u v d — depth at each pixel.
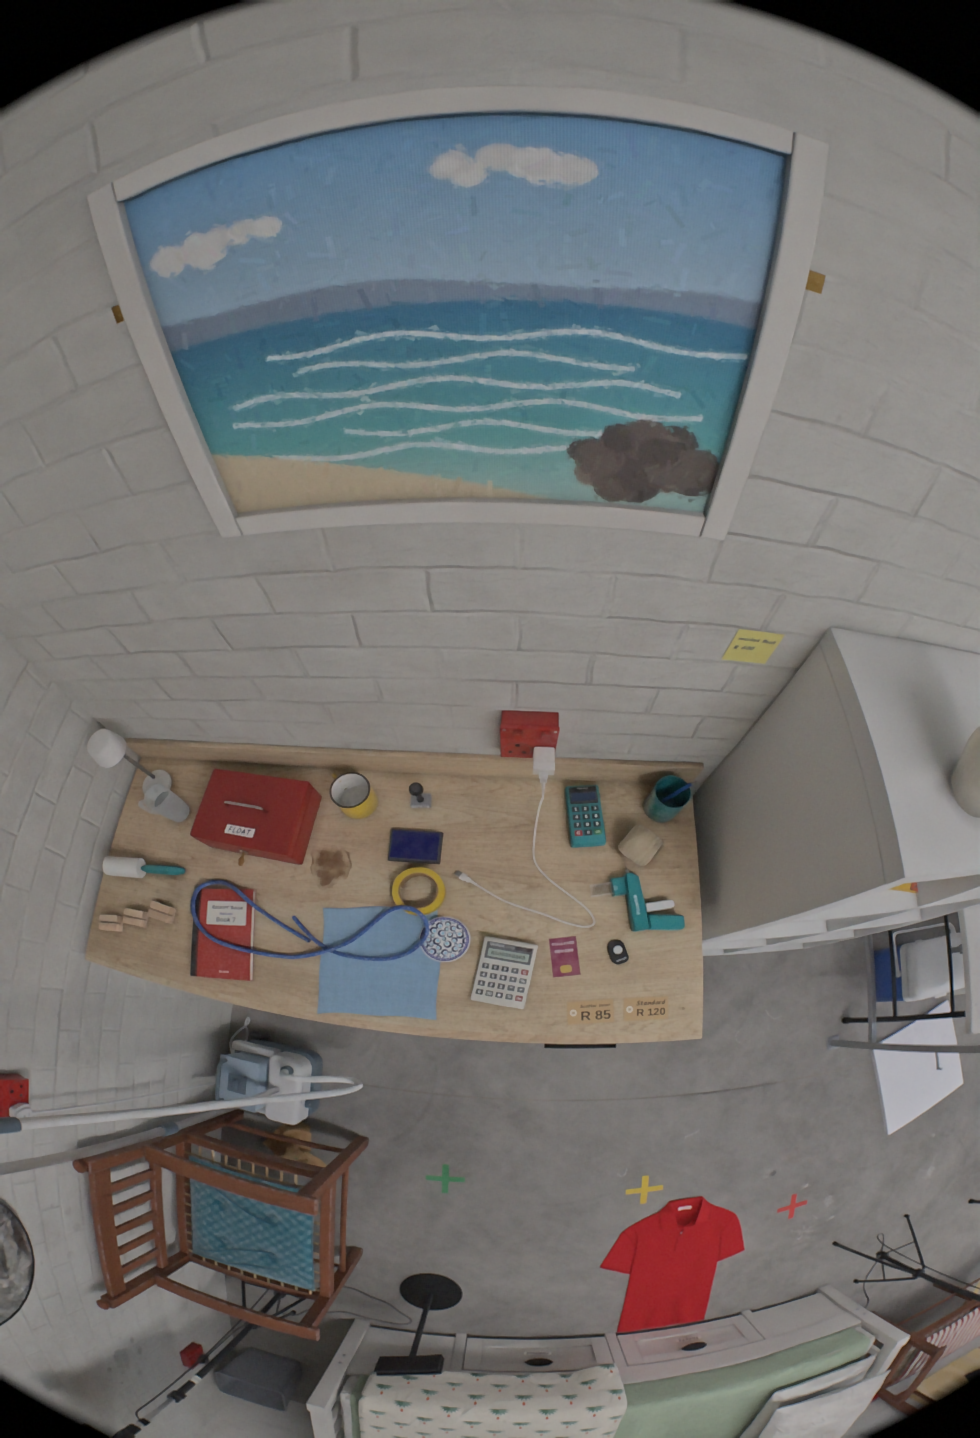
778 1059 1.459
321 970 0.923
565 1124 1.408
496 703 0.883
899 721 0.530
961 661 0.583
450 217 0.215
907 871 0.432
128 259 0.192
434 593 0.641
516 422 0.403
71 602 0.645
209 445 0.415
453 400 0.383
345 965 0.929
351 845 1.062
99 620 0.692
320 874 1.029
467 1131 1.405
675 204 0.183
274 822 0.997
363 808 1.053
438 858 1.030
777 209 0.160
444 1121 1.427
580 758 1.053
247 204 0.180
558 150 0.150
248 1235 0.828
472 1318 0.915
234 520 0.503
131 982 1.101
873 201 0.115
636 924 0.933
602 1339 0.781
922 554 0.461
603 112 0.105
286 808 1.013
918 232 0.122
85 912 0.969
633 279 0.257
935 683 0.561
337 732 1.021
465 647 0.744
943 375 0.248
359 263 0.252
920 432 0.318
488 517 0.501
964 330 0.191
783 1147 1.255
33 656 0.786
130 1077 0.986
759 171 0.130
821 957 1.650
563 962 0.925
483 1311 0.939
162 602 0.658
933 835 0.450
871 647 0.594
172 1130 0.722
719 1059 1.491
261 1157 1.023
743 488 0.426
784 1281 0.855
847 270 0.194
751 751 0.883
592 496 0.476
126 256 0.188
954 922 1.632
